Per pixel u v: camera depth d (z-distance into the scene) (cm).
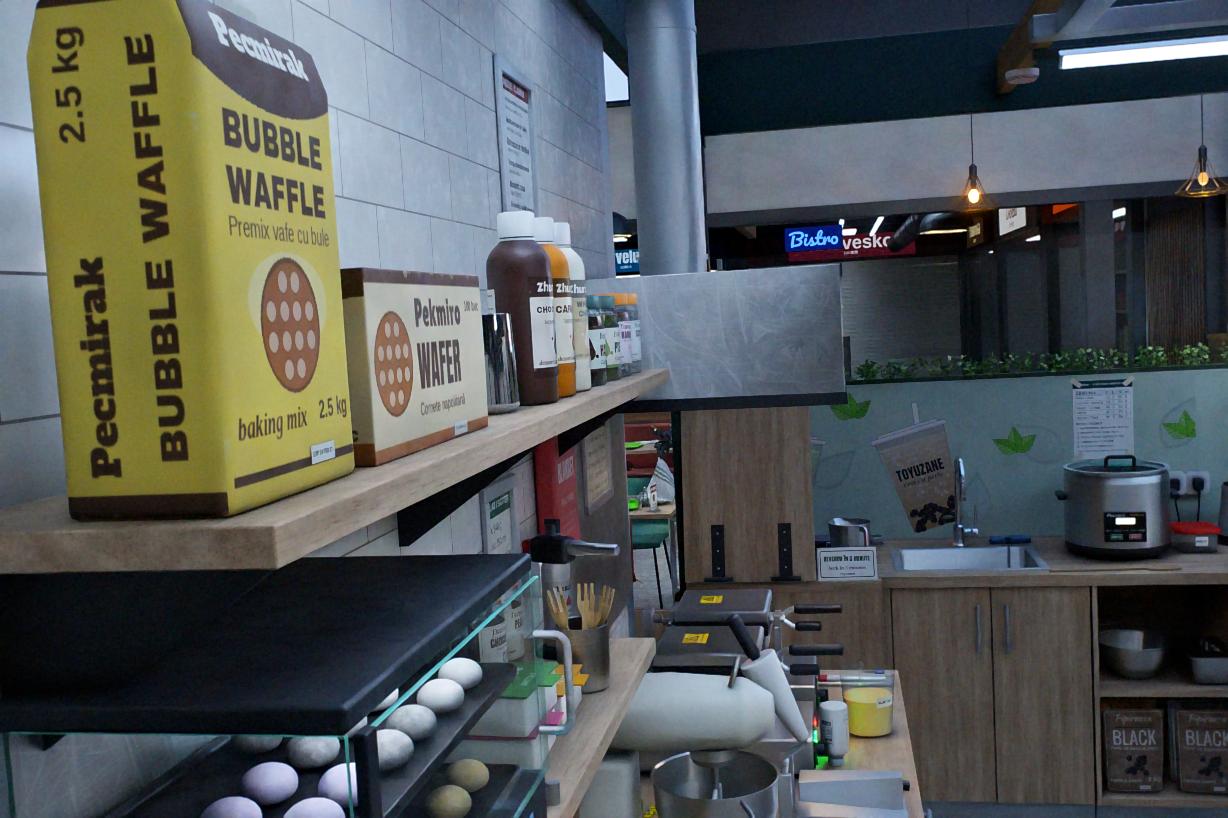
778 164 762.1
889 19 742.0
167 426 68.1
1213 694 394.1
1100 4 296.2
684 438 417.3
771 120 472.7
